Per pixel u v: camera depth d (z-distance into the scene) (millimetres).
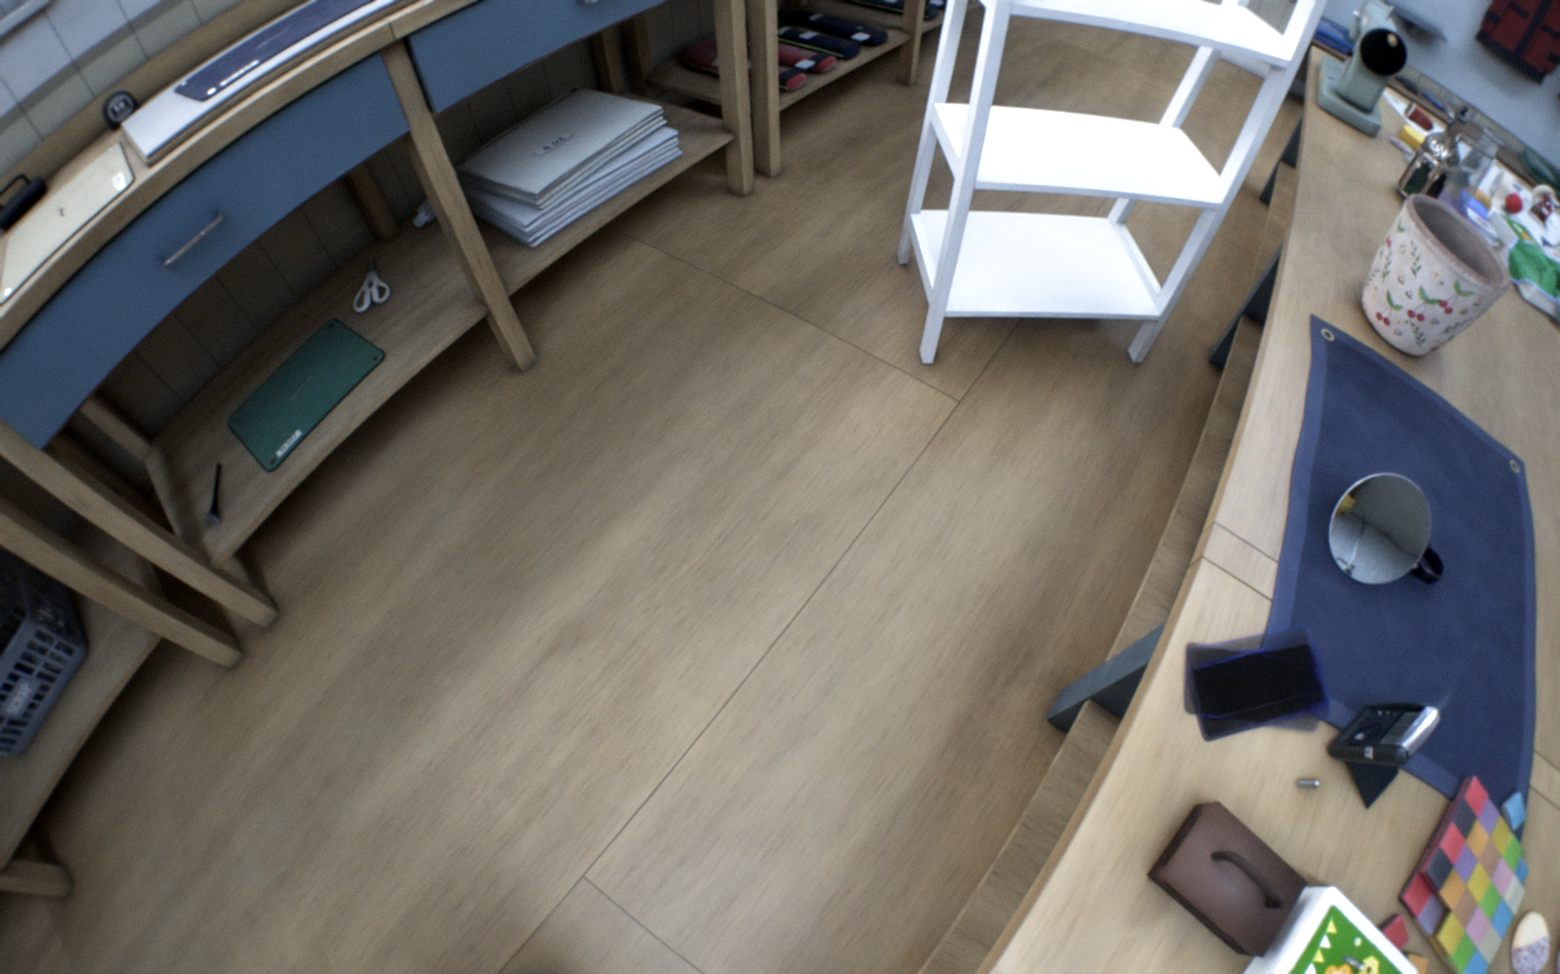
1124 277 1428
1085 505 1305
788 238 1735
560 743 1064
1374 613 529
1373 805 432
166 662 1091
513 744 1060
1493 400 691
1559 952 299
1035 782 1026
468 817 988
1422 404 677
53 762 742
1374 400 677
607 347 1531
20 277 482
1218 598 548
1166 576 1017
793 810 1013
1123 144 1166
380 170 1390
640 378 1479
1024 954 403
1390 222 919
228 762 994
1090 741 883
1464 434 652
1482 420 668
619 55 1795
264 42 735
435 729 1066
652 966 875
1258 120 911
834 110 2131
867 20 2132
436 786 1012
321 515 1296
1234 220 1872
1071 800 840
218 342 1236
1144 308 1374
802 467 1354
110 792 915
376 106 819
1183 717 492
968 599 1204
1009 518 1291
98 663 863
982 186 1071
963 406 1435
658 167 1559
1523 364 741
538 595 1208
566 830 987
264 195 744
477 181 1400
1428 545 547
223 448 1129
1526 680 468
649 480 1339
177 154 585
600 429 1407
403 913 888
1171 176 1112
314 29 716
